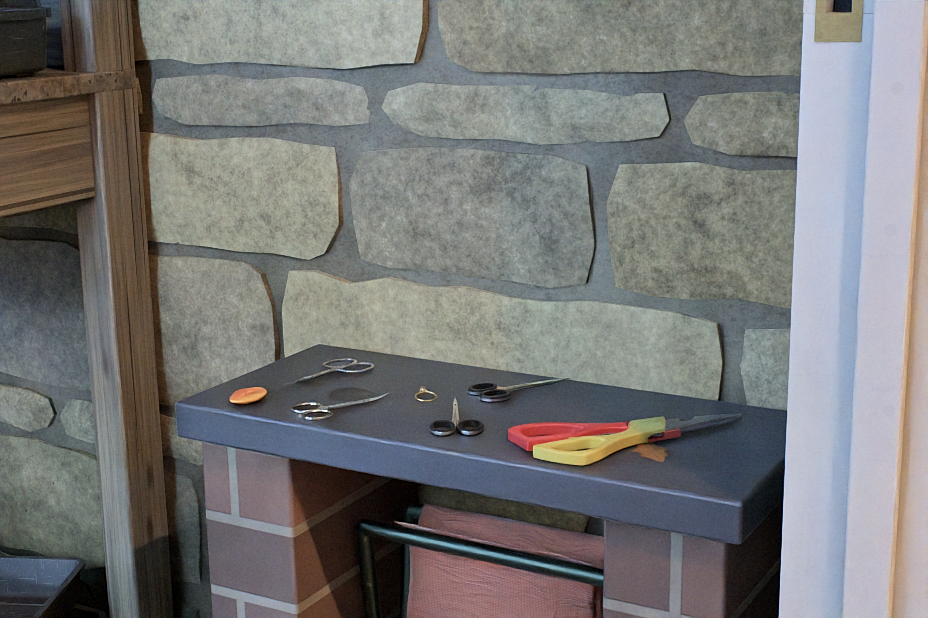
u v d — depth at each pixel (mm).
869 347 926
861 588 966
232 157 1513
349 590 1374
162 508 1646
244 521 1307
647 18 1249
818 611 998
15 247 1704
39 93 1410
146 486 1617
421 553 1350
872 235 910
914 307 918
